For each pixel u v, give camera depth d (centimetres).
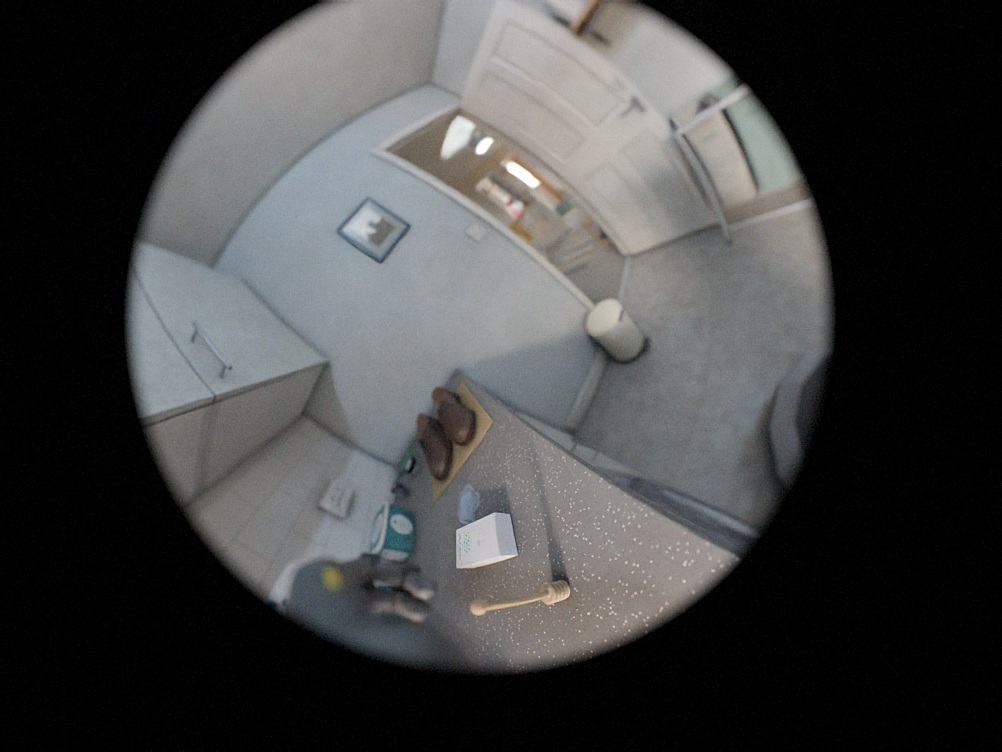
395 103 86.3
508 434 33.2
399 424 79.4
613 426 87.3
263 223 60.6
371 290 80.2
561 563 10.2
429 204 90.8
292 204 66.7
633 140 69.2
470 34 51.2
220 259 50.1
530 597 6.6
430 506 35.3
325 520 28.8
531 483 21.6
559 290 111.3
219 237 45.4
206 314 23.6
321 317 72.0
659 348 86.8
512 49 50.6
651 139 61.6
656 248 120.2
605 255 186.3
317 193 71.6
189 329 16.2
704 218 73.4
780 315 27.2
